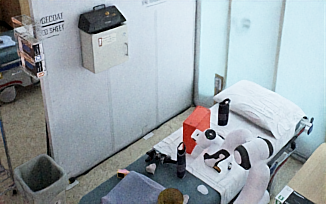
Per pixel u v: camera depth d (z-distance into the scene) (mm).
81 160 3258
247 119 3040
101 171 3332
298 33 3195
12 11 5966
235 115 3087
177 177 2424
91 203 2208
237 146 1859
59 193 2764
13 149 3566
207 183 2380
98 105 3242
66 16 2762
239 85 3305
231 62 3810
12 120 3988
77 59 2941
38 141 3684
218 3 3721
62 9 2721
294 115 3045
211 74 4058
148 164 2526
